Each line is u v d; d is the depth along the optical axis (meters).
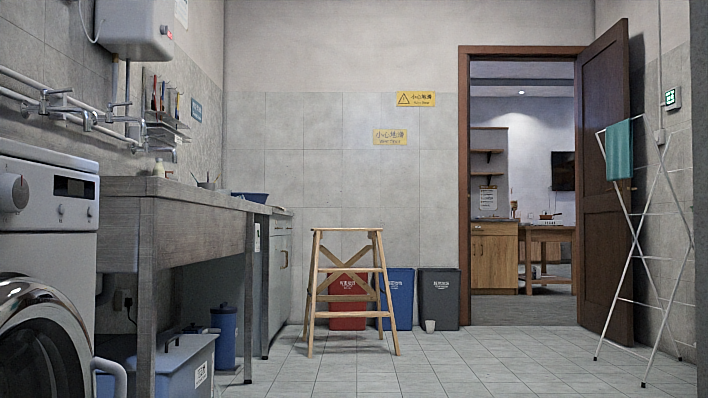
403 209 4.889
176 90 3.666
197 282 3.642
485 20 4.959
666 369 3.350
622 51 4.051
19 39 1.962
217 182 4.753
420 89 4.934
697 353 1.120
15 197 0.812
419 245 4.876
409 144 4.913
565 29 4.954
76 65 2.361
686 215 3.564
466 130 4.906
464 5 4.965
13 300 0.772
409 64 4.943
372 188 4.898
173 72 3.604
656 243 3.919
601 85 4.449
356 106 4.929
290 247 4.824
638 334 4.164
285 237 4.484
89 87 2.476
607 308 4.290
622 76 4.049
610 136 3.410
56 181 0.965
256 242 3.076
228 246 2.585
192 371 2.032
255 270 3.644
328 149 4.913
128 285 2.908
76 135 2.363
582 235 4.794
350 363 3.465
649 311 4.009
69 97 2.203
